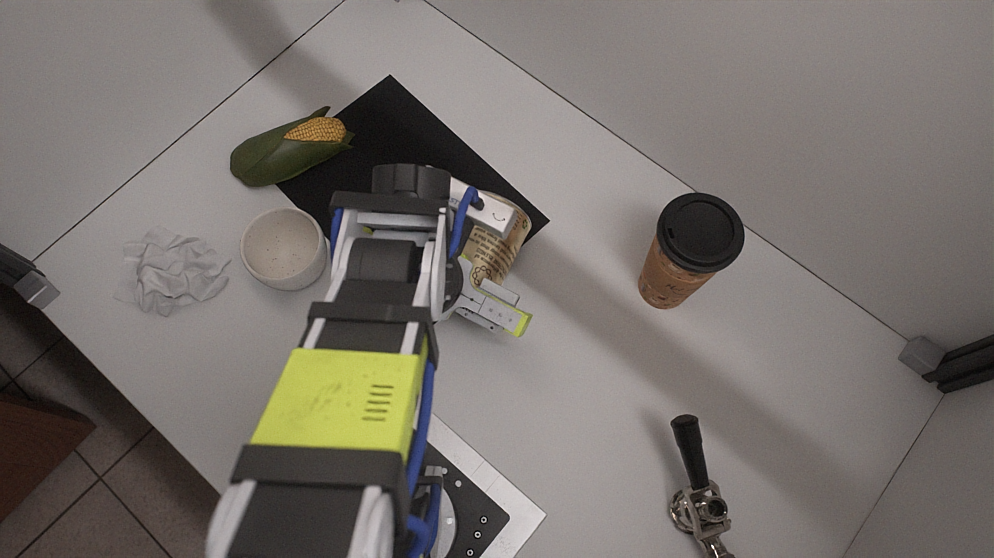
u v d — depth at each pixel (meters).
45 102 0.669
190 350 0.745
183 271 0.748
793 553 0.674
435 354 0.410
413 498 0.487
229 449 0.708
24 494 1.340
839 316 0.763
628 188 0.819
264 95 0.864
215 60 0.807
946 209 0.584
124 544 1.334
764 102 0.636
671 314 0.763
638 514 0.687
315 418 0.322
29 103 0.656
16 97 0.642
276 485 0.292
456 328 0.756
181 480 1.377
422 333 0.384
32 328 1.490
